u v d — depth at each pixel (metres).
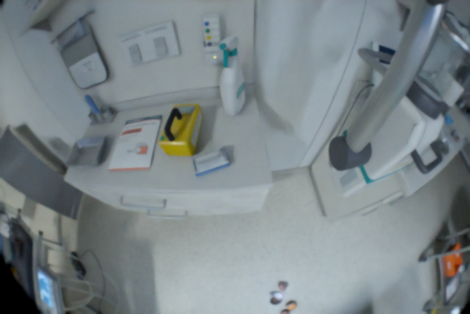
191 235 0.981
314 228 1.021
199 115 0.480
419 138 0.139
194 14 0.358
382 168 0.210
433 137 0.150
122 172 0.382
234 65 0.428
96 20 0.258
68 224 0.713
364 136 0.196
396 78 0.121
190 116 0.439
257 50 0.499
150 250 0.840
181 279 0.724
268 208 1.154
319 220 1.061
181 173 0.398
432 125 0.134
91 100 0.447
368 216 1.018
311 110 0.773
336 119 0.861
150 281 0.653
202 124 0.519
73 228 0.713
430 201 0.926
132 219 0.988
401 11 0.328
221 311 0.573
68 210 0.735
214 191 0.378
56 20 0.157
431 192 0.996
